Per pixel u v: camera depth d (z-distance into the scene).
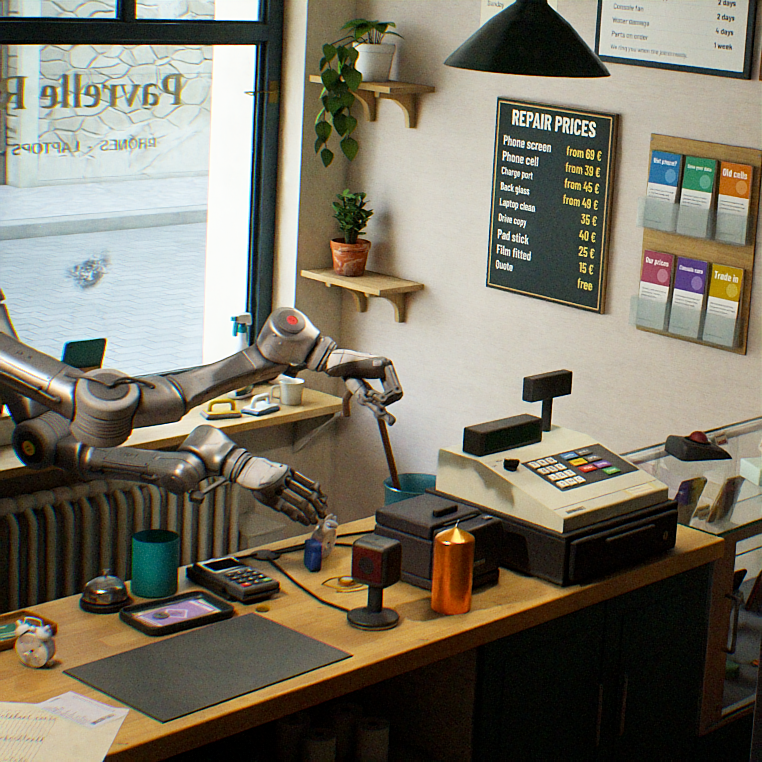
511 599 3.234
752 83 4.762
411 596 3.211
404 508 3.306
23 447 3.419
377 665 2.920
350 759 3.236
